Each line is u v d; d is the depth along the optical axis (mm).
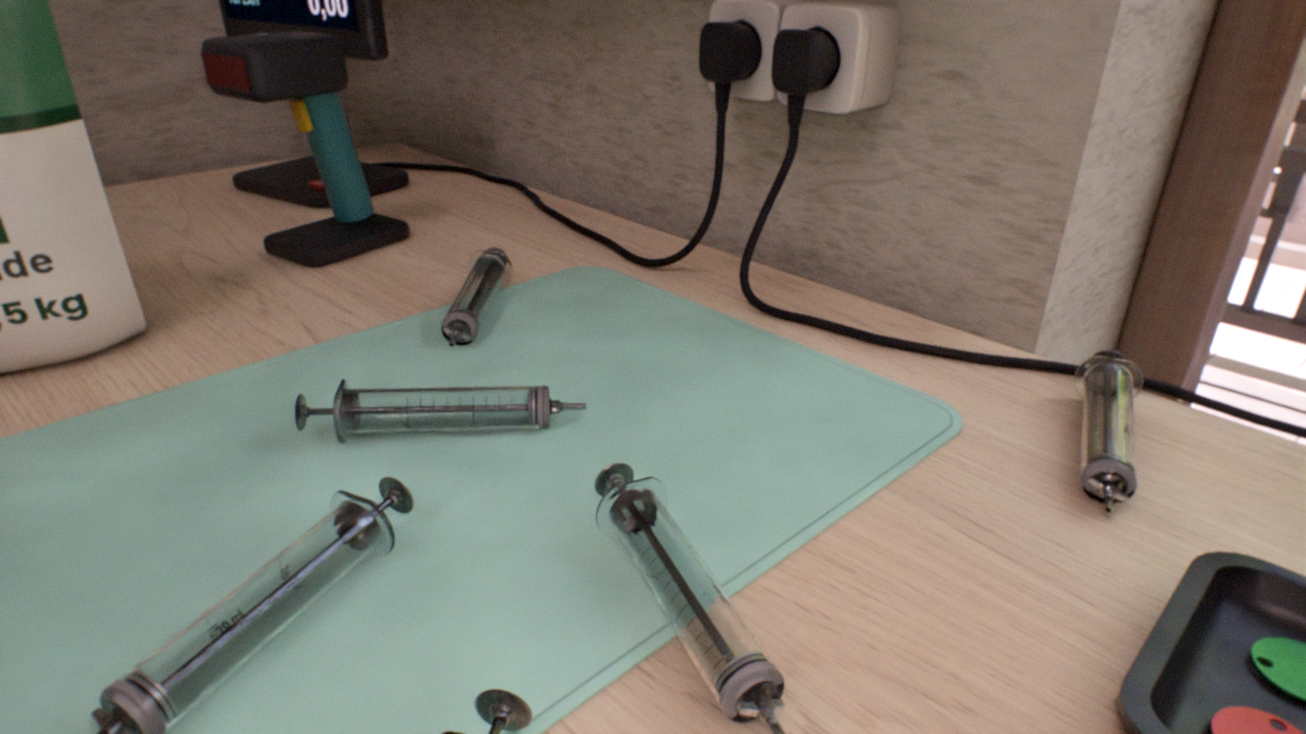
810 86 538
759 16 579
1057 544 360
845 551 355
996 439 435
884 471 406
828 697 287
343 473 401
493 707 259
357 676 292
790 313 565
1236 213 597
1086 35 477
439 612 319
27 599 325
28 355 488
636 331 548
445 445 424
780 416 452
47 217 466
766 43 582
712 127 704
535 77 858
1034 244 536
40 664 296
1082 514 379
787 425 443
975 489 396
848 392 476
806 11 551
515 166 934
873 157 601
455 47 947
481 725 274
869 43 538
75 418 446
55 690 286
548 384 482
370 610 320
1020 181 530
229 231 732
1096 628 317
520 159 923
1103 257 589
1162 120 576
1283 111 573
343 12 746
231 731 272
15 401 465
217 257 673
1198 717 278
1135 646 309
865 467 408
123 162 884
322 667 295
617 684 291
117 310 516
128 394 472
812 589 334
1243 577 323
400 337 538
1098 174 527
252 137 962
